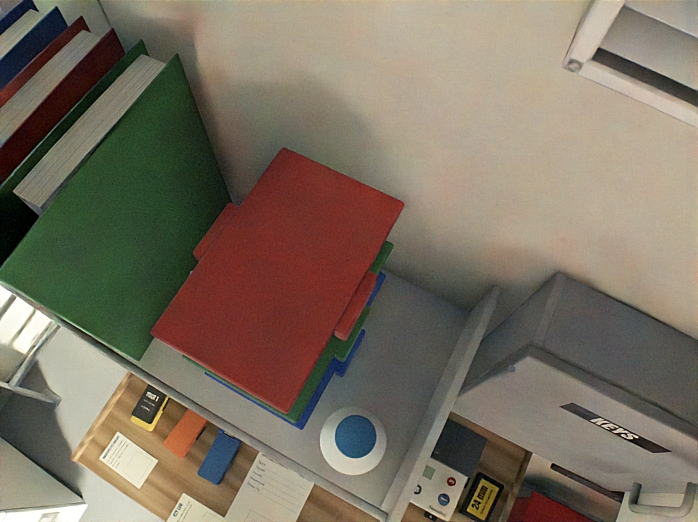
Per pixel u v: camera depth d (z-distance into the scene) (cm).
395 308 69.1
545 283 52.2
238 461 112.3
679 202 34.5
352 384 64.5
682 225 36.1
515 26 29.7
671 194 34.3
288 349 38.9
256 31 42.0
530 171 40.1
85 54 47.6
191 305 40.2
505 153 39.8
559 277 49.4
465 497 109.6
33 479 158.1
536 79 32.2
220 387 63.8
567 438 62.8
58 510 149.4
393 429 62.2
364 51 38.0
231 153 65.0
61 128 42.7
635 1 21.0
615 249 42.7
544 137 36.2
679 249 38.4
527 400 57.3
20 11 49.8
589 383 45.0
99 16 51.7
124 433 114.0
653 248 40.0
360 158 51.0
